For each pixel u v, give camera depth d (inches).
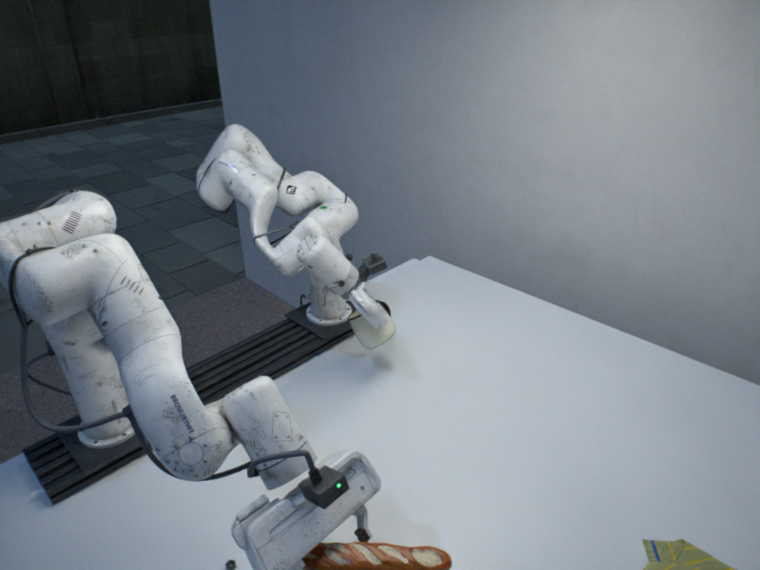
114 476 41.60
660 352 55.89
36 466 40.34
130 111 327.70
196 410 24.24
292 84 99.63
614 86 59.38
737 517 38.14
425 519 38.40
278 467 26.23
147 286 26.72
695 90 53.79
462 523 38.10
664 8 53.09
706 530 37.27
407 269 72.28
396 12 77.01
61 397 99.71
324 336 55.36
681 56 53.58
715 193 55.87
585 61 60.66
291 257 45.26
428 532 37.47
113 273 25.65
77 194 30.09
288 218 116.72
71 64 290.13
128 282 25.90
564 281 73.06
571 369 53.48
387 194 91.93
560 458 43.35
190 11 331.61
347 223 54.38
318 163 102.45
